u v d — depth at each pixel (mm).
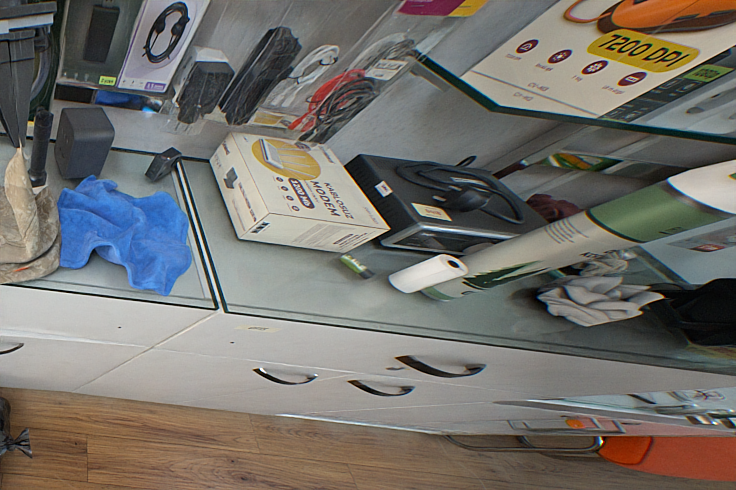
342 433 1277
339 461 1217
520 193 603
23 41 243
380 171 496
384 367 536
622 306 388
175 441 1206
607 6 308
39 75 404
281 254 466
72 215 433
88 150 442
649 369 425
